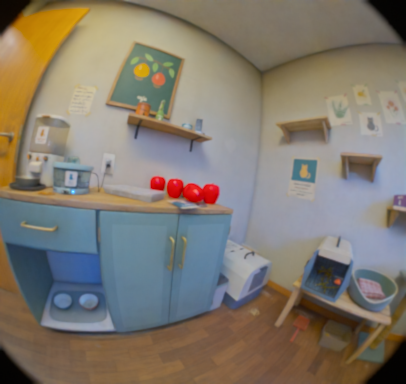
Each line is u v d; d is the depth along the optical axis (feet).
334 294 1.515
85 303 1.763
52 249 1.077
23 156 1.428
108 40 1.818
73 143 2.067
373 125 1.609
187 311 2.223
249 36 2.878
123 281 1.555
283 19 1.752
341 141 2.485
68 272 2.093
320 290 1.749
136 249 1.628
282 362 1.144
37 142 1.177
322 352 0.991
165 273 1.886
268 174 4.518
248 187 4.802
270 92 4.410
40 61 0.849
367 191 1.905
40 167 1.245
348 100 2.090
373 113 1.527
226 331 2.150
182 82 3.066
